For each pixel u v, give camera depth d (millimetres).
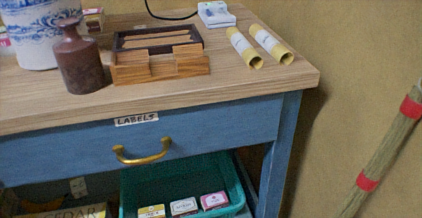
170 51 563
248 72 496
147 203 935
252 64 519
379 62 428
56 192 978
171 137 513
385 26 401
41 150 466
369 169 412
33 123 421
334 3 511
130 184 959
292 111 563
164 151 486
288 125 584
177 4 802
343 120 545
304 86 500
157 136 505
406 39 366
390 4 381
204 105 488
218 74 493
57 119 427
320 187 671
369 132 477
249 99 503
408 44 364
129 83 469
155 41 600
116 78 459
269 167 659
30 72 522
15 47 491
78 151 485
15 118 409
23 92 463
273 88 487
